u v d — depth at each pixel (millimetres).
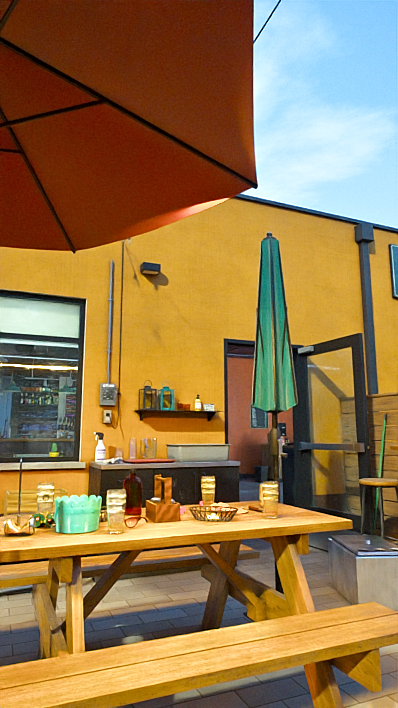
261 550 4705
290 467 7038
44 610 2009
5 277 4180
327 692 1761
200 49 1273
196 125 1633
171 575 3862
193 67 1349
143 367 4545
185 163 1895
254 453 13124
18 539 1740
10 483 3934
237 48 1219
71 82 1675
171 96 1520
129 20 1280
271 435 3111
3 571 2427
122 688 1301
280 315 3229
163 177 1967
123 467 3803
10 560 1576
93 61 1510
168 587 3558
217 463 4126
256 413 13335
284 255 5417
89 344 4377
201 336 4840
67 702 1235
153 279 4732
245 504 2623
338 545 3476
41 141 1948
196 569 3997
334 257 5705
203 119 1576
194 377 4737
